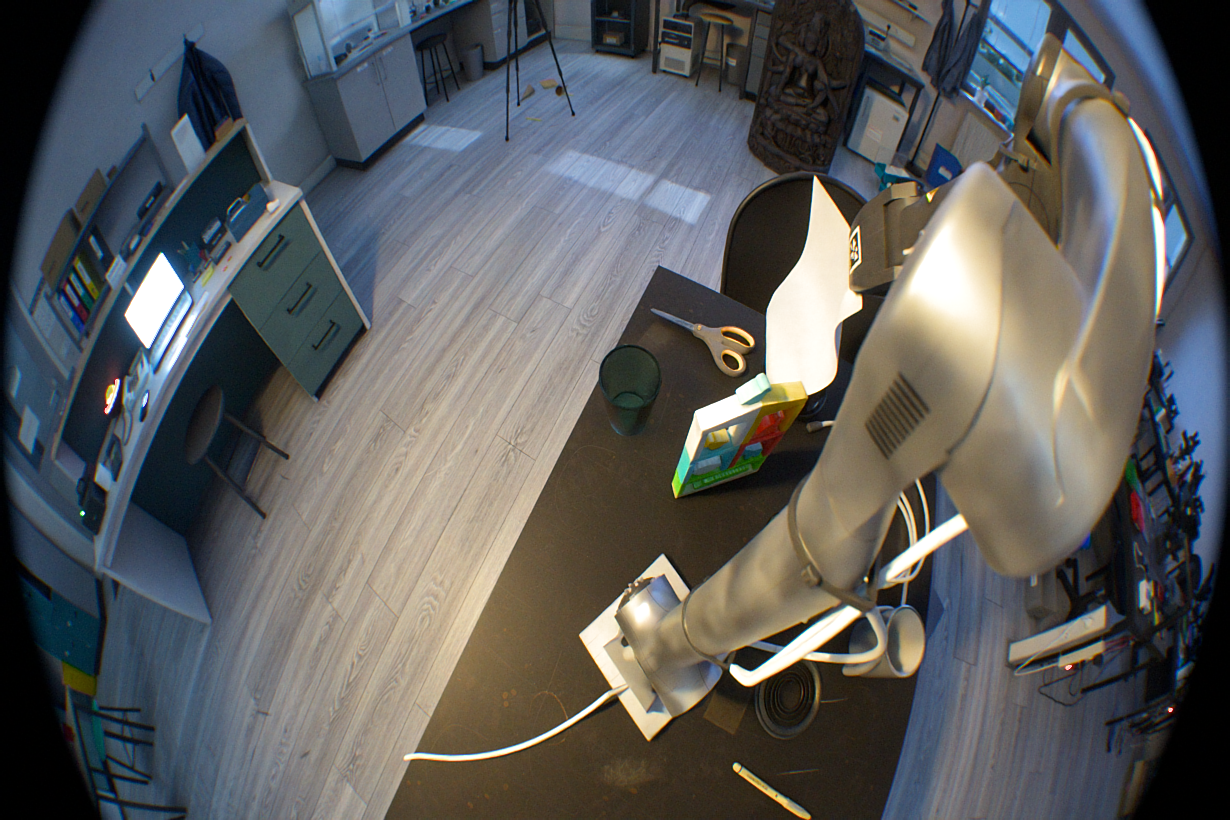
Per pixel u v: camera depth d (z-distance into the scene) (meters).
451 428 1.402
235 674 0.836
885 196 0.286
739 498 0.526
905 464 0.079
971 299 0.051
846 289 0.430
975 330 0.051
